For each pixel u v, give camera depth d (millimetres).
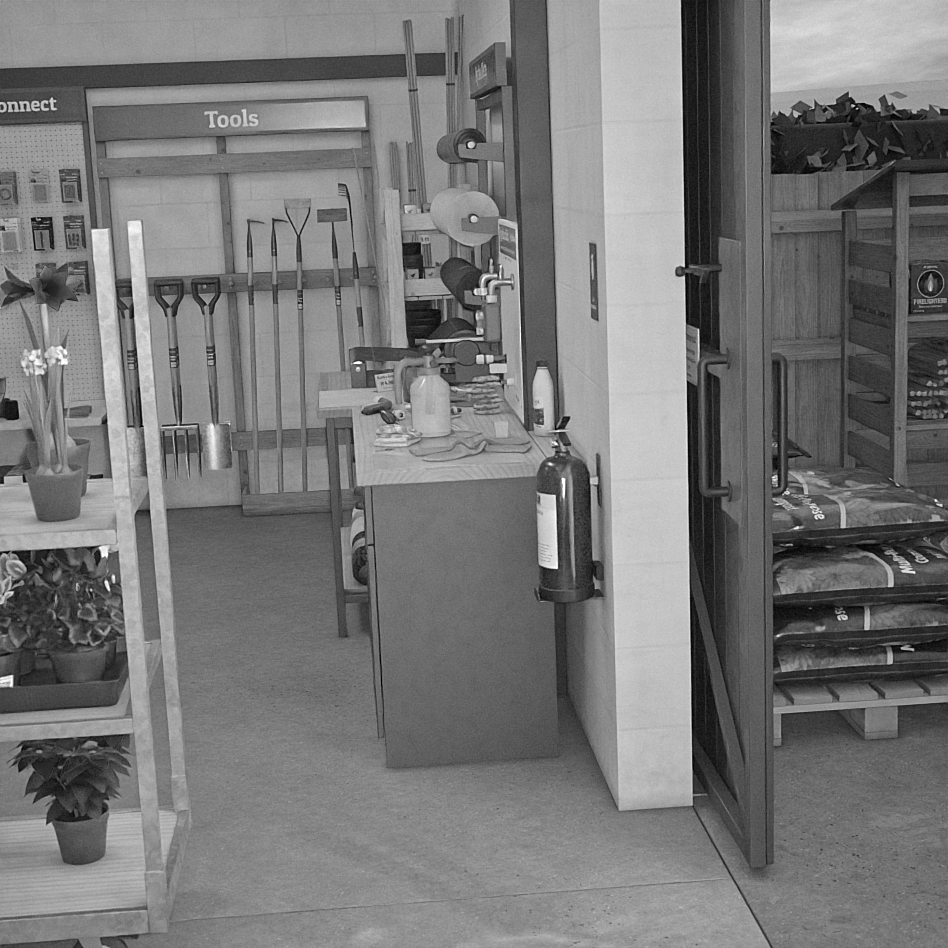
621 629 4142
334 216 7944
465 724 4597
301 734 4909
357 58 7944
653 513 4090
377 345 8216
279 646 5828
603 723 4429
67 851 3567
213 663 5658
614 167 3915
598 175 3993
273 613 6267
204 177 8019
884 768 4451
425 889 3824
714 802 4159
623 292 3976
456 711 4587
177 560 7194
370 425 5232
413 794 4405
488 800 4342
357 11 7931
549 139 4836
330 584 6669
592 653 4566
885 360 6671
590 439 4375
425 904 3746
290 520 7922
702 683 4412
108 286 3088
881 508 4793
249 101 7911
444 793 4403
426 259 7891
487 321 5164
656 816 4191
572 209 4470
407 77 7576
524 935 3576
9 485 3689
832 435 6864
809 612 4670
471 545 4498
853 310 6594
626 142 3906
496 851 4018
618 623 4138
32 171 7749
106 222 7983
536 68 4793
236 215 8068
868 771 4434
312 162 7993
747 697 3731
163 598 3758
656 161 3921
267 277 8081
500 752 4622
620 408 4031
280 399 8069
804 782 4376
